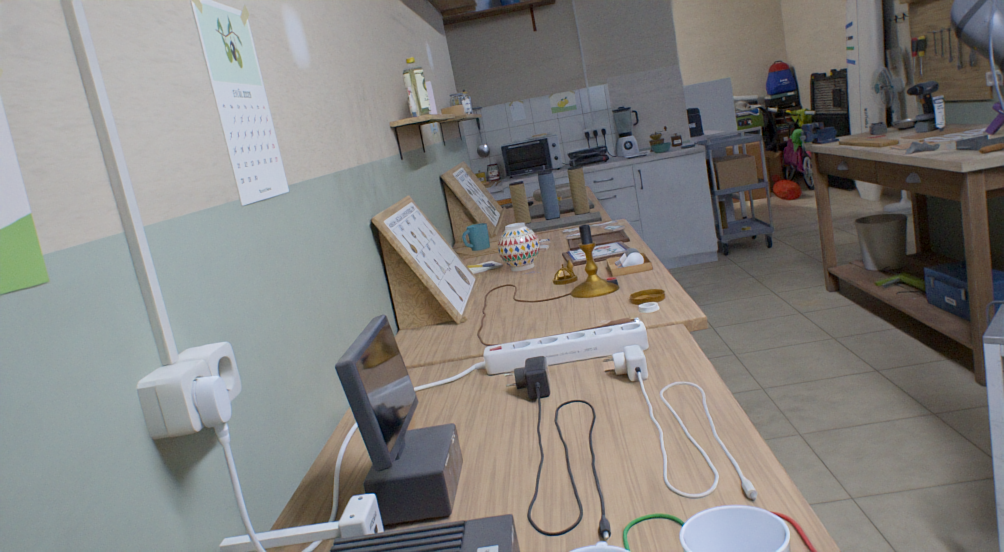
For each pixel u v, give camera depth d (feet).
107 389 2.373
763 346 12.486
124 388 2.461
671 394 3.913
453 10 14.047
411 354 5.522
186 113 3.235
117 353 2.457
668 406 3.745
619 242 8.115
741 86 30.770
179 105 3.185
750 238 20.901
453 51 20.015
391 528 3.089
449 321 6.272
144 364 2.597
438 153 10.640
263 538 2.801
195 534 2.727
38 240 2.173
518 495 3.164
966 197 9.239
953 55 12.679
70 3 2.481
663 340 4.783
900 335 11.848
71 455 2.158
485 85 20.144
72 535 2.106
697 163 18.404
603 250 7.789
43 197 2.233
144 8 3.033
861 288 13.087
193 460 2.802
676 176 18.482
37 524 1.985
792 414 9.849
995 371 5.455
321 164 5.039
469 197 10.933
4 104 2.139
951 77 12.858
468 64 20.061
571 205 11.797
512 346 4.822
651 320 5.252
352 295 5.219
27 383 2.038
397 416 3.191
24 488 1.962
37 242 2.168
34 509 1.983
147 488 2.490
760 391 10.745
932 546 6.768
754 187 18.859
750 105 28.810
